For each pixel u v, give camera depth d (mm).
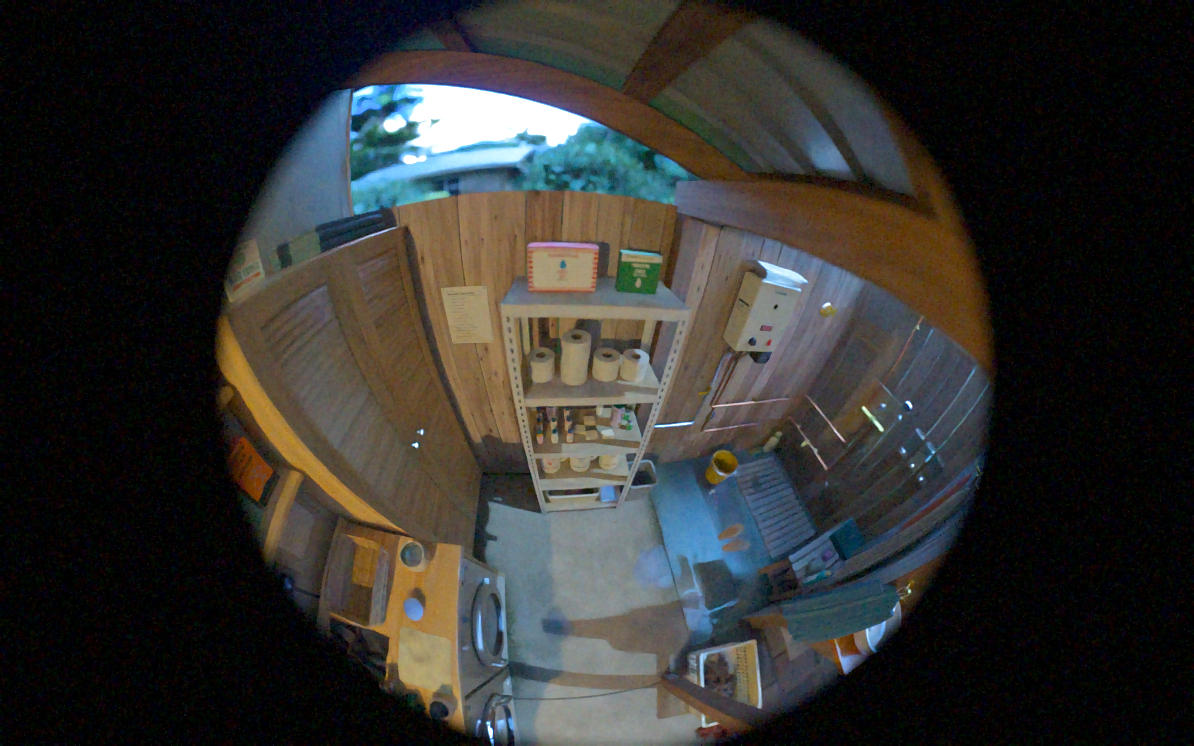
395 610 404
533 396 923
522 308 690
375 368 630
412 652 306
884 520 887
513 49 329
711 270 1058
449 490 1131
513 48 324
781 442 2151
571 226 864
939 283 120
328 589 288
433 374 1083
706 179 705
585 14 181
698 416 1740
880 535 866
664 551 1490
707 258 1018
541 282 753
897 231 166
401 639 327
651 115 548
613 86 530
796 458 1926
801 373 1674
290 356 278
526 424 993
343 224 420
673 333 1134
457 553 656
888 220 175
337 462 408
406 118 11134
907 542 382
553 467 1406
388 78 246
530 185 9058
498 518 1554
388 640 300
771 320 1102
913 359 857
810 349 1517
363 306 549
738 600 1120
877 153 189
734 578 1259
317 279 339
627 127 573
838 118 203
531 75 409
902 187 201
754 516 1686
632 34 232
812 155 373
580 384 1008
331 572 343
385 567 496
